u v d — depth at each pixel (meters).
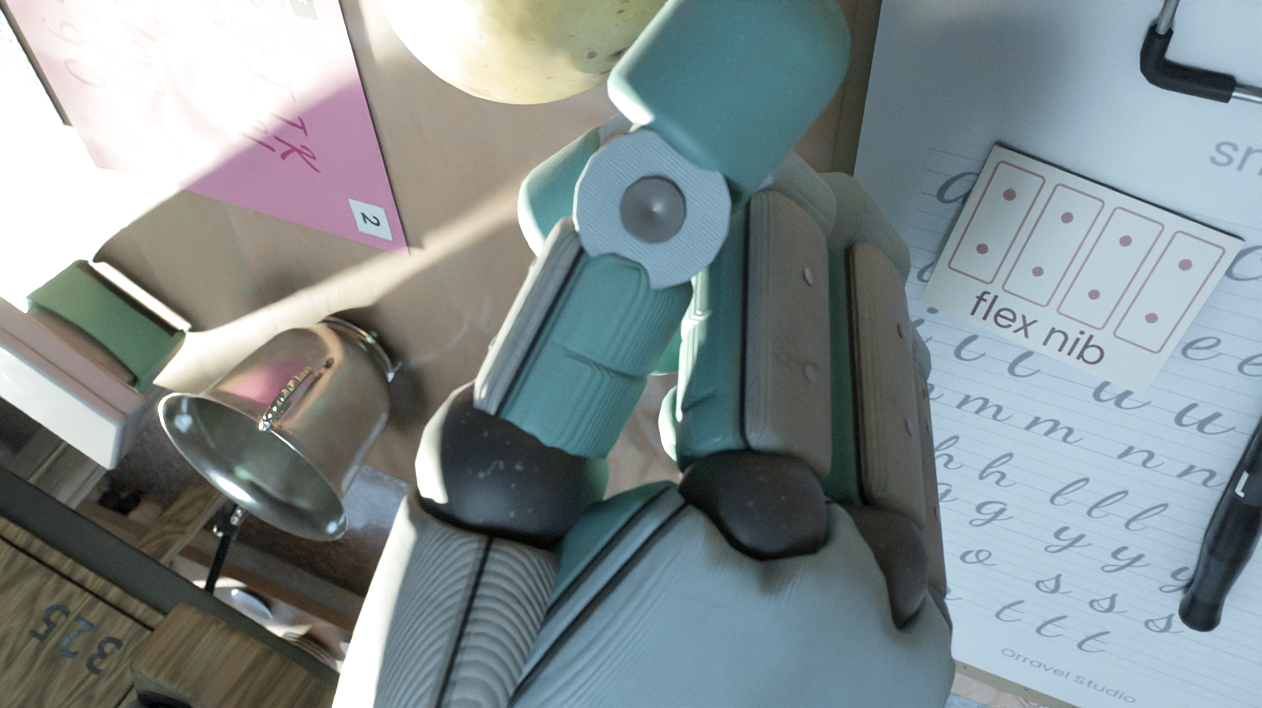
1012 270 0.271
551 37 0.229
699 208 0.111
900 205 0.285
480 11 0.226
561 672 0.111
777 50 0.107
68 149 0.462
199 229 0.462
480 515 0.116
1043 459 0.331
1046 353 0.278
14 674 0.745
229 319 0.510
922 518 0.134
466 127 0.345
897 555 0.124
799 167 0.135
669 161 0.110
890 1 0.246
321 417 0.424
